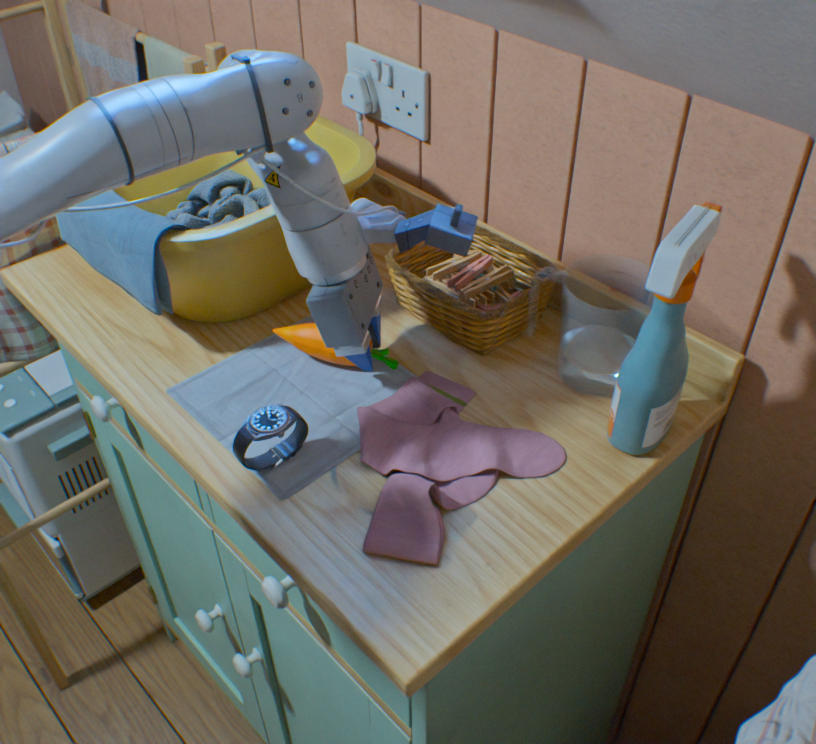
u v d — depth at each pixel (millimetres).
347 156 1018
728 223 792
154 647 1615
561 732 1133
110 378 889
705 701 1171
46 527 1493
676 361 748
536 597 782
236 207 1102
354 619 664
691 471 952
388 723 819
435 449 799
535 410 850
